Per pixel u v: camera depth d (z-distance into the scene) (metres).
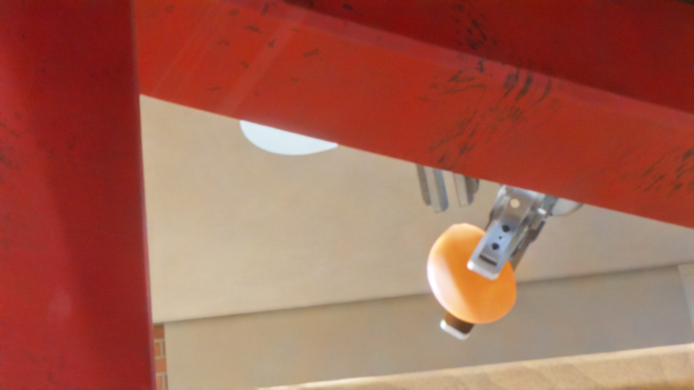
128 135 0.169
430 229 5.022
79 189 0.162
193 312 5.563
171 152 4.513
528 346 5.302
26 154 0.160
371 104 0.213
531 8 0.216
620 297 5.319
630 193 0.239
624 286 5.334
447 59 0.204
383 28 0.200
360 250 5.144
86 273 0.157
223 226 4.953
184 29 0.195
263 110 0.213
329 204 4.841
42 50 0.168
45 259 0.155
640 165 0.231
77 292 0.155
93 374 0.152
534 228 0.915
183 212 4.857
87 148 0.165
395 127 0.218
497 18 0.211
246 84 0.207
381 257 5.198
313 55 0.201
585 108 0.216
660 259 5.287
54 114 0.165
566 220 5.001
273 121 0.216
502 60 0.208
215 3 0.190
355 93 0.210
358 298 5.494
